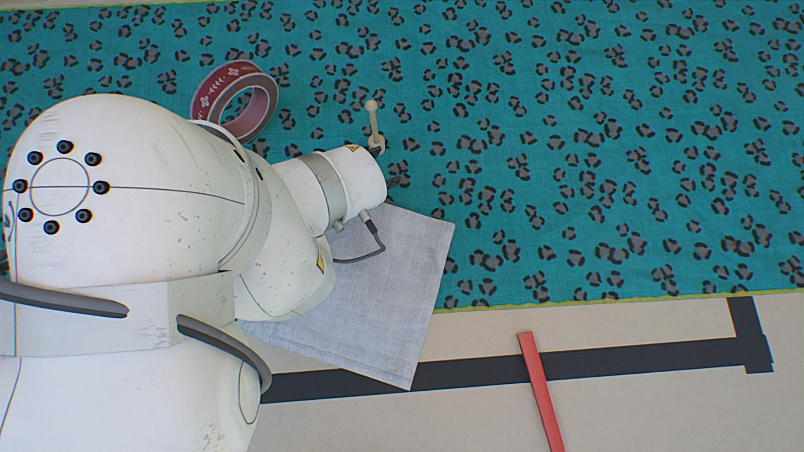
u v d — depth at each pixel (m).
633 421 0.464
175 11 0.606
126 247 0.144
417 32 0.595
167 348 0.148
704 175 0.537
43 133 0.149
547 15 0.602
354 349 0.481
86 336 0.139
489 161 0.544
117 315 0.138
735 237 0.516
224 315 0.176
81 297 0.136
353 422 0.465
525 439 0.460
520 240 0.517
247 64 0.484
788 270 0.506
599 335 0.488
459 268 0.508
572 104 0.565
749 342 0.485
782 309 0.495
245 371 0.177
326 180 0.398
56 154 0.145
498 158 0.545
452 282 0.504
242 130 0.536
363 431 0.463
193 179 0.163
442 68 0.580
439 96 0.569
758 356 0.481
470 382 0.475
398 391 0.473
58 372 0.139
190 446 0.147
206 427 0.151
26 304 0.135
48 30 0.598
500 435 0.461
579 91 0.570
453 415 0.466
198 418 0.149
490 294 0.500
